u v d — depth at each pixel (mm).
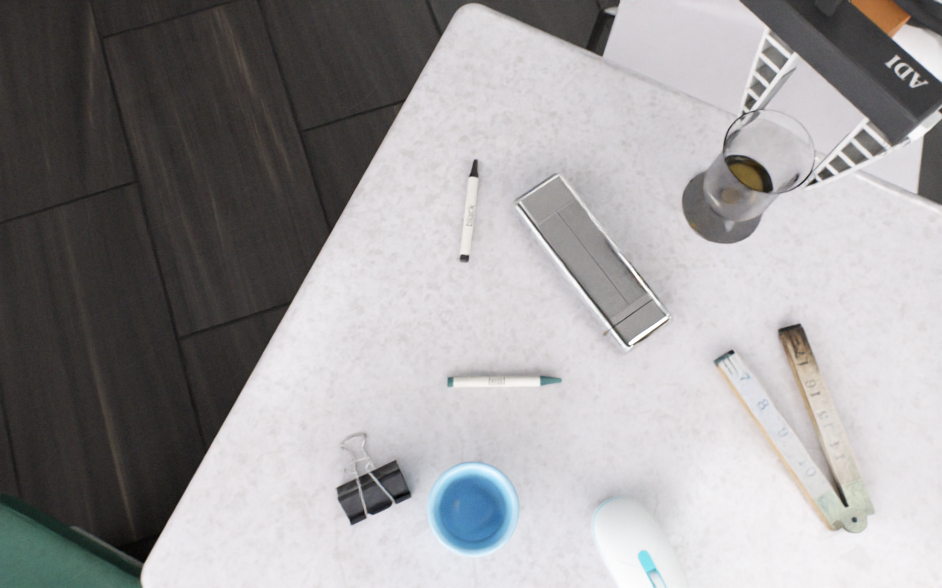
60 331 1500
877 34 478
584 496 681
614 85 773
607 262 704
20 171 1578
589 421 696
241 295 1515
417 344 713
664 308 695
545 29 1649
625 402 700
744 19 1163
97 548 1024
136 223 1551
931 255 731
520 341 713
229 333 1498
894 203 743
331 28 1652
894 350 710
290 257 1533
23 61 1637
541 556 669
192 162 1581
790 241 734
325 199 1561
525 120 765
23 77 1628
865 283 724
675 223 739
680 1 1170
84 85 1623
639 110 767
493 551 623
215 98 1615
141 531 1413
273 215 1554
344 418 697
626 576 641
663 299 722
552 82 775
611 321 692
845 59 475
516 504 631
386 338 714
